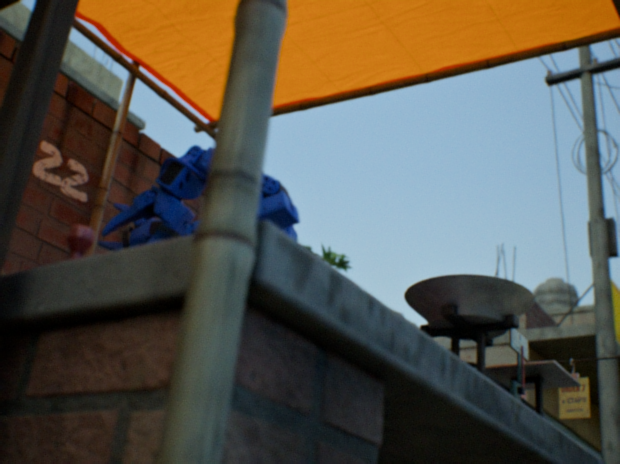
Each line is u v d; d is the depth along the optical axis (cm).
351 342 75.9
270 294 66.7
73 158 287.3
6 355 82.6
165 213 108.3
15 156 81.6
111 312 74.7
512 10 252.7
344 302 75.1
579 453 127.3
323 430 74.6
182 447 54.5
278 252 67.6
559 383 167.7
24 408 77.5
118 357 72.8
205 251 61.0
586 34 256.8
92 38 288.8
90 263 77.6
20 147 82.3
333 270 74.5
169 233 107.9
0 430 77.9
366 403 81.3
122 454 67.9
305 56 291.5
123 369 71.8
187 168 108.7
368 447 80.7
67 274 78.8
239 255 61.3
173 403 56.4
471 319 141.0
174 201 108.6
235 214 62.4
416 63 283.9
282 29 72.4
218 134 66.5
